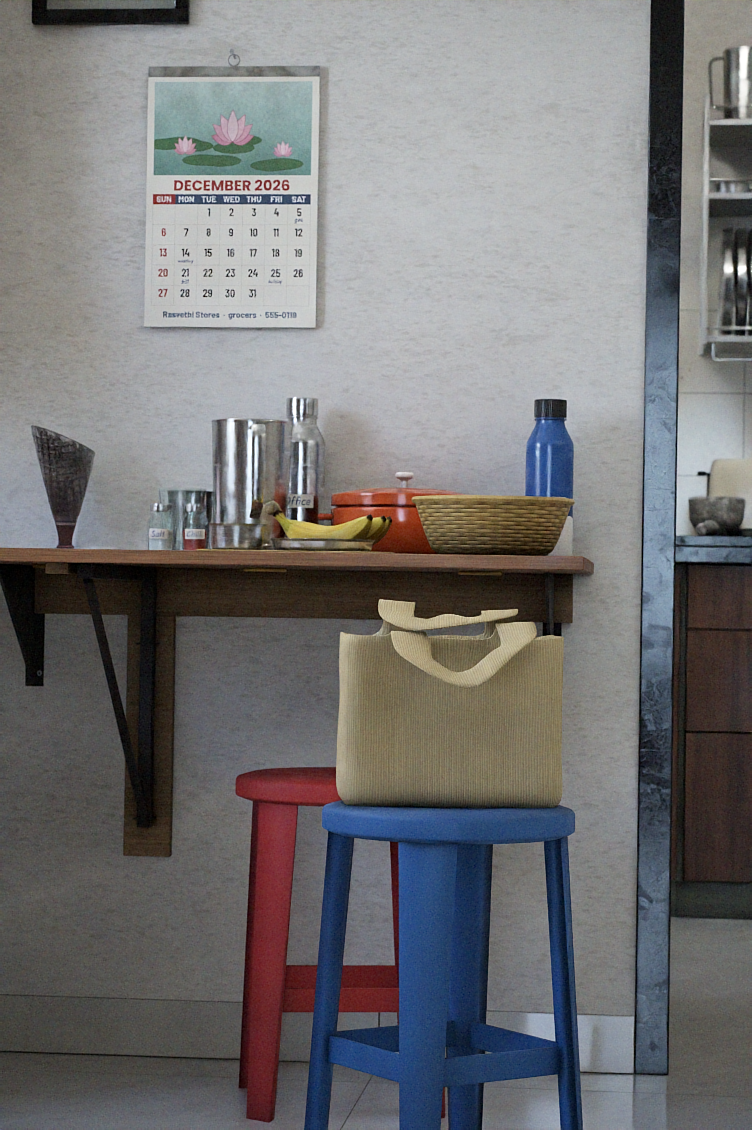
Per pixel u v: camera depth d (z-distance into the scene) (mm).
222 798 3857
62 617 3887
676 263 3790
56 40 3903
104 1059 3825
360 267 3848
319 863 3839
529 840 2934
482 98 3833
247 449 3613
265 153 3855
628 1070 3774
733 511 5814
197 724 3863
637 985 3778
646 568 3787
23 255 3903
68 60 3901
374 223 3847
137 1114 3427
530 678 3003
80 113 3897
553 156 3820
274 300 3850
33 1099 3517
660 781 3780
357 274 3848
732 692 5632
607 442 3804
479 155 3832
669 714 3780
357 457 3844
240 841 3853
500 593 3795
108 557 3322
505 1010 3806
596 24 3816
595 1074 3771
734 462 5979
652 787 3781
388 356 3841
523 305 3821
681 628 5665
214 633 3862
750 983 4701
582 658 3803
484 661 2866
